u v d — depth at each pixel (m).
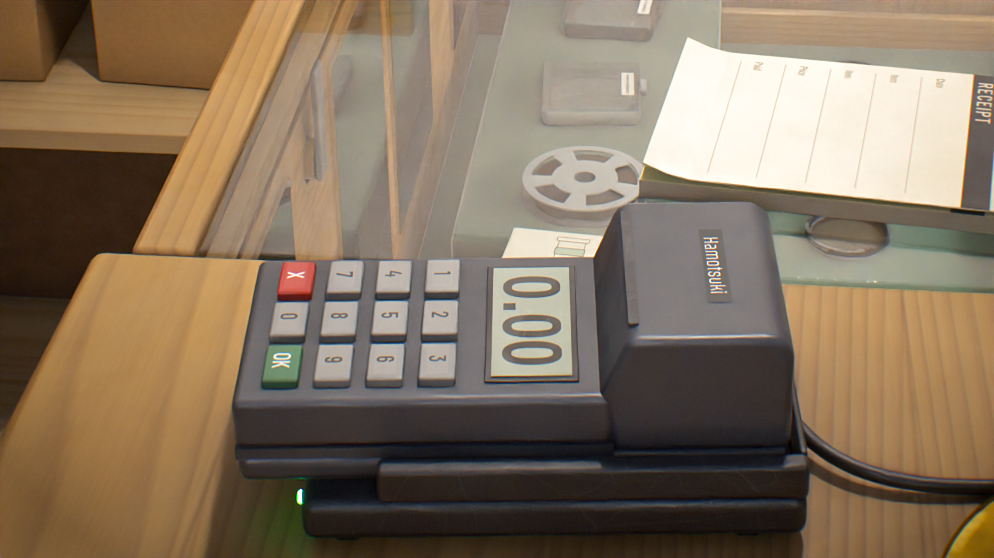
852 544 0.655
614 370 0.640
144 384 0.734
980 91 0.884
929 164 0.833
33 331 2.217
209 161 0.865
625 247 0.677
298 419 0.646
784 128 0.860
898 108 0.873
